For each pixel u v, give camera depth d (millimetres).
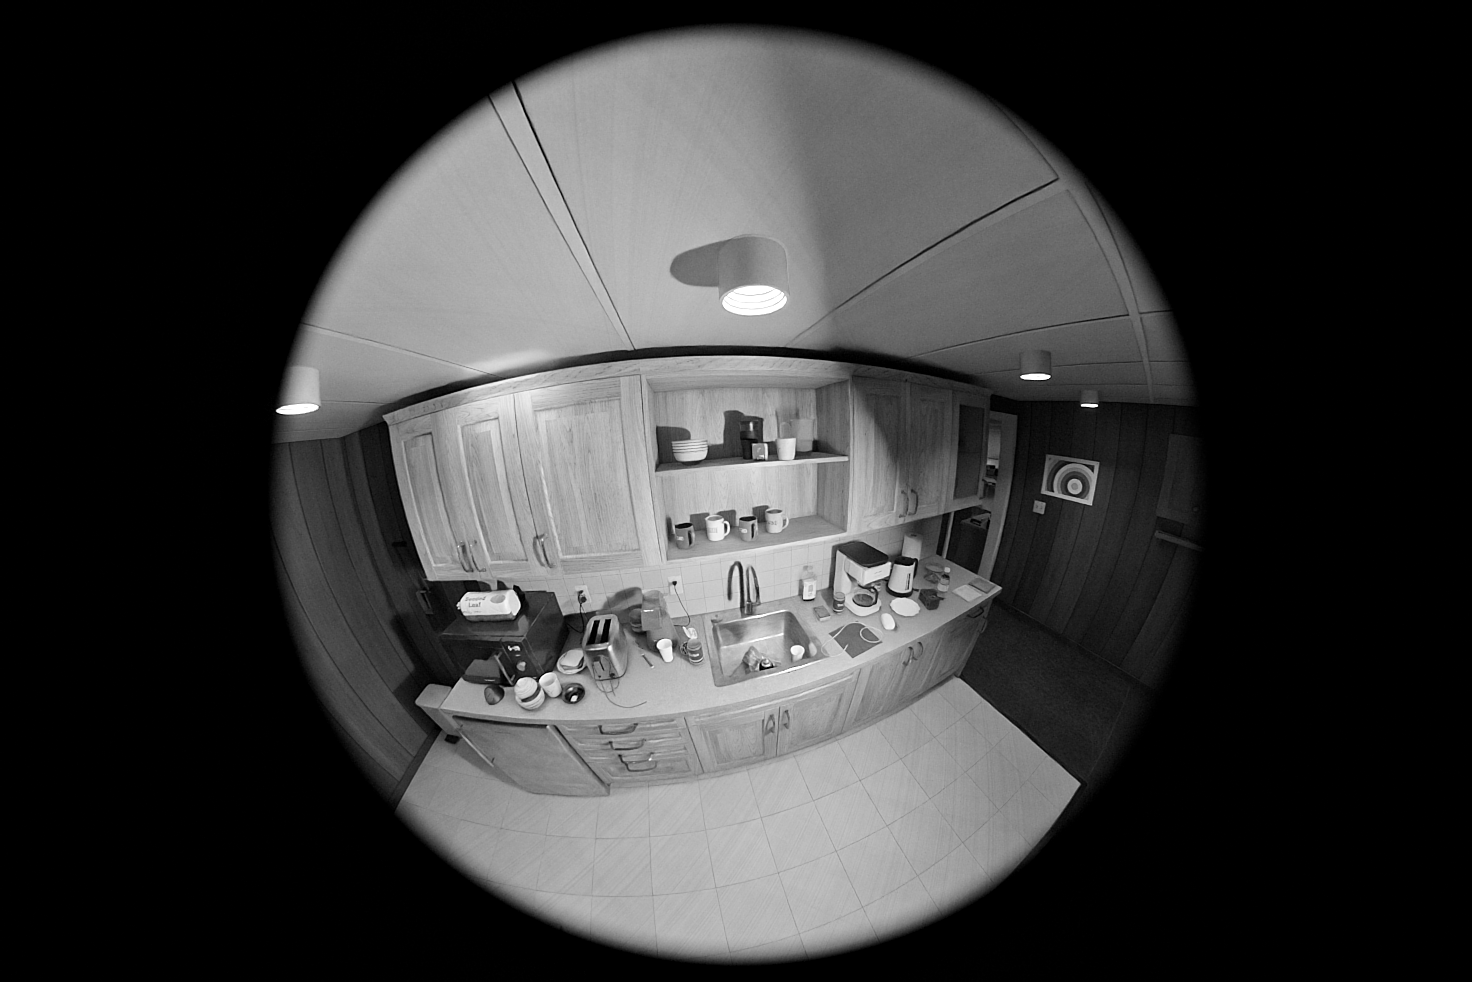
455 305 310
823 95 93
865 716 1239
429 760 703
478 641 741
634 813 852
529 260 285
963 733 1065
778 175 205
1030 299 347
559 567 899
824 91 89
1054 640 1422
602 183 186
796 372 949
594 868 518
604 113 98
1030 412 1697
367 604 752
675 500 1243
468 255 214
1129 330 247
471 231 176
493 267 265
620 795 942
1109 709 618
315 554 464
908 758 1040
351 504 741
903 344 855
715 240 339
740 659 1281
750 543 1122
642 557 970
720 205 259
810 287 506
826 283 483
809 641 1190
